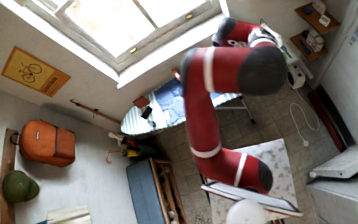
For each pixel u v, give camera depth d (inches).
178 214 65.01
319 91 54.44
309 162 51.42
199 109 15.43
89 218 37.21
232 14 34.78
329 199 30.24
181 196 69.49
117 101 53.15
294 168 53.50
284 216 25.56
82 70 36.91
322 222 37.35
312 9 32.91
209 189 14.37
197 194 66.88
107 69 42.27
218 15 38.36
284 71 10.26
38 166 33.76
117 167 62.97
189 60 12.91
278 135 60.49
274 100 65.57
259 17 36.96
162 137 83.97
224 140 70.00
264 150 32.04
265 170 19.22
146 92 53.70
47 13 24.55
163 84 48.85
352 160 27.06
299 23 41.11
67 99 43.90
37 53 27.48
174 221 57.53
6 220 19.34
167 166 77.45
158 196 54.68
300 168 52.39
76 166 45.62
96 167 53.12
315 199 41.99
